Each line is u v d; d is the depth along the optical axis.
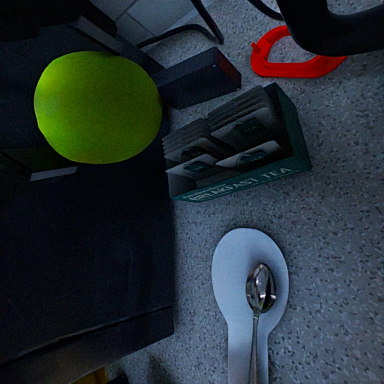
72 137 0.136
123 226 0.268
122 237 0.265
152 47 0.421
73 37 0.263
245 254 0.267
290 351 0.237
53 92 0.130
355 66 0.235
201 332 0.296
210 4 0.354
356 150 0.225
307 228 0.241
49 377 0.199
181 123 0.360
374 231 0.210
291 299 0.242
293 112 0.246
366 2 0.240
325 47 0.181
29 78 0.222
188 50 0.370
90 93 0.129
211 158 0.255
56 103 0.130
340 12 0.250
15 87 0.212
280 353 0.242
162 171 0.328
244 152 0.219
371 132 0.220
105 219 0.253
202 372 0.289
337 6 0.253
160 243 0.304
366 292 0.209
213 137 0.270
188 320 0.310
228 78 0.283
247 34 0.311
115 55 0.144
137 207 0.286
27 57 0.224
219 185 0.256
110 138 0.140
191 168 0.264
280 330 0.244
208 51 0.265
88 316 0.225
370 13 0.172
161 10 0.364
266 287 0.248
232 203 0.293
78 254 0.227
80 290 0.223
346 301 0.216
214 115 0.243
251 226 0.275
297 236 0.245
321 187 0.238
